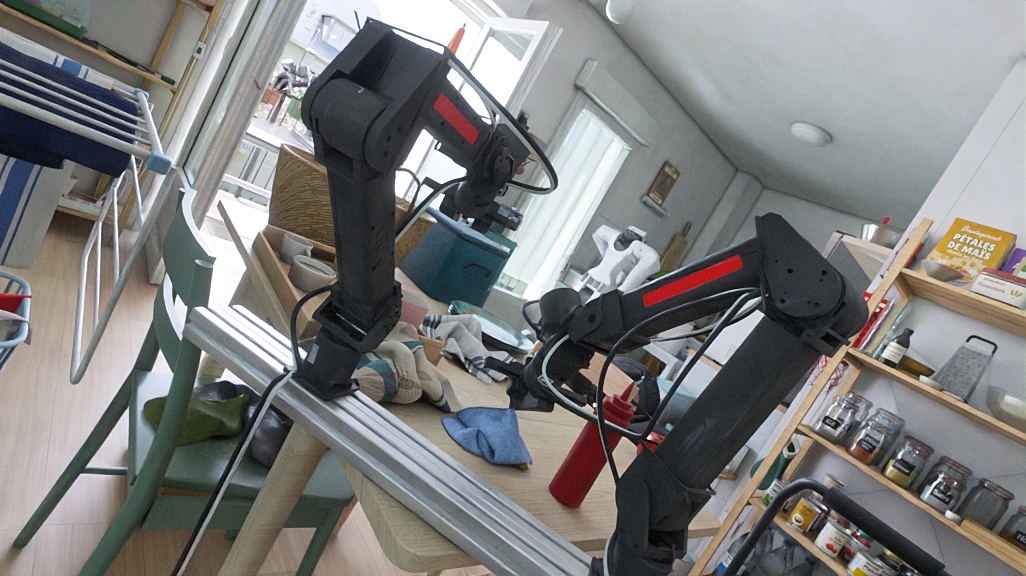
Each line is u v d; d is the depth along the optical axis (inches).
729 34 126.35
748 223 230.21
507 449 31.10
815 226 210.80
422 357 33.69
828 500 29.06
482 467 29.75
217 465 35.49
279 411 43.24
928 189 148.28
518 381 30.45
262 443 38.66
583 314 26.62
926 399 81.41
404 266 65.58
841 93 124.82
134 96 39.37
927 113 114.11
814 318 18.47
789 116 151.12
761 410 19.95
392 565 60.77
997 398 69.68
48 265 81.47
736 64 138.57
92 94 32.83
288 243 43.63
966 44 89.32
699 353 20.78
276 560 53.25
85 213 94.09
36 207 38.16
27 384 57.63
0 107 29.96
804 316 18.39
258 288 38.79
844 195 187.78
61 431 54.24
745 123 173.27
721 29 126.12
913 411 82.07
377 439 23.62
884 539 26.84
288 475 31.27
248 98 89.04
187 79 93.66
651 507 20.71
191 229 30.30
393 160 18.37
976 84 97.33
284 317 34.72
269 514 31.73
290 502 32.24
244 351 25.22
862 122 132.46
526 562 21.36
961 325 81.08
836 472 86.61
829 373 78.95
